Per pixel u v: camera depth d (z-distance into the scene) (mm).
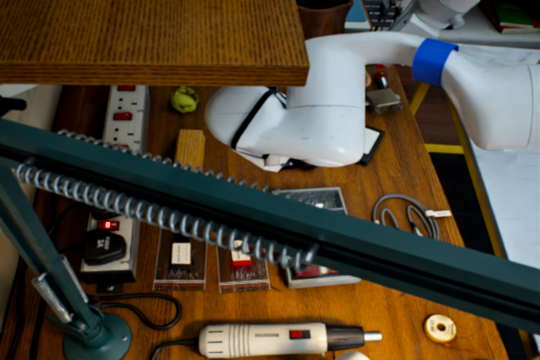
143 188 203
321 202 776
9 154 232
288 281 677
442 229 784
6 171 262
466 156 1051
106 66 301
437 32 778
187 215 188
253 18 342
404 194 822
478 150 1022
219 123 472
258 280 696
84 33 314
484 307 166
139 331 637
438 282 173
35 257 389
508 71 415
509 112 402
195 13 339
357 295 698
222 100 472
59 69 300
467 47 1253
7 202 286
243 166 829
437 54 422
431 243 160
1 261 631
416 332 671
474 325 685
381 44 444
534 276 150
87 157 197
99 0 339
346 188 819
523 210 931
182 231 186
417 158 877
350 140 457
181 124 877
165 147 840
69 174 221
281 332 600
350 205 797
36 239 329
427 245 160
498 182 970
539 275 150
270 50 321
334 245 179
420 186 837
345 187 820
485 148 437
